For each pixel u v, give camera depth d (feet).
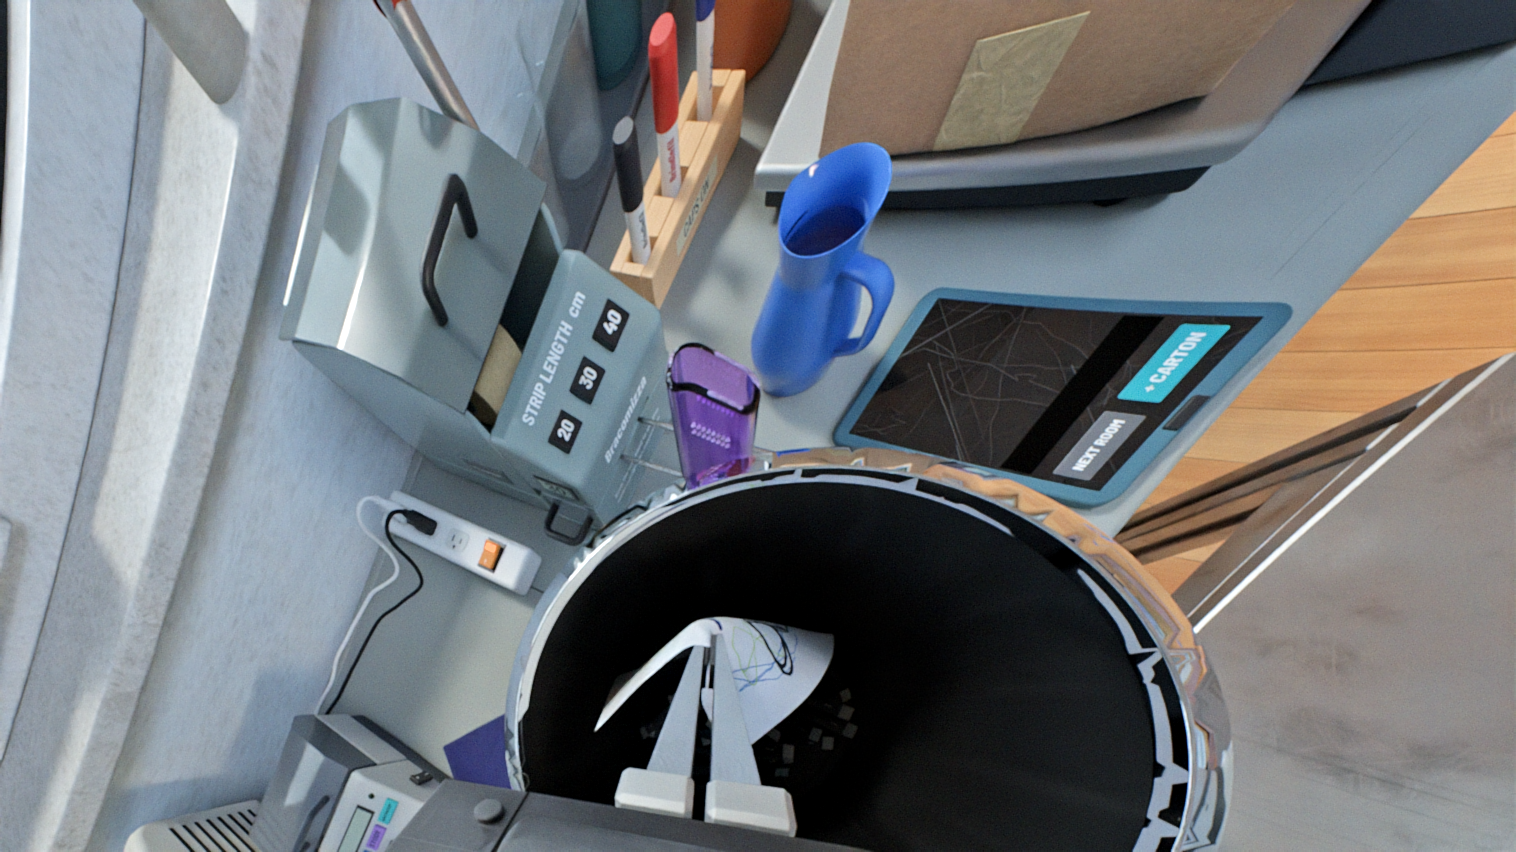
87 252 1.334
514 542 1.658
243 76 1.161
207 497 1.527
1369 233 1.039
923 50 1.025
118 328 1.403
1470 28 0.994
